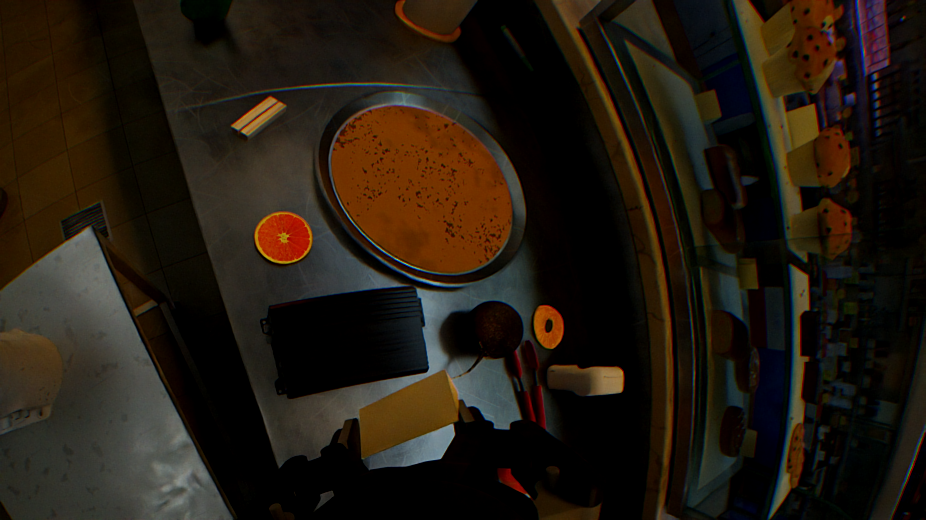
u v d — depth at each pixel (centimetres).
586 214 38.1
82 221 87.1
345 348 39.1
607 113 17.1
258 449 135.1
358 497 7.6
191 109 25.8
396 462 51.0
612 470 60.1
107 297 46.4
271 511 13.5
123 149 76.9
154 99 68.2
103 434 55.2
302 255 37.3
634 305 43.3
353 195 34.7
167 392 54.9
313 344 38.3
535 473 11.9
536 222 38.6
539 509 9.9
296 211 35.1
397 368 41.0
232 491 139.7
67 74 49.1
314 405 45.8
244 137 28.8
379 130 30.5
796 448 20.2
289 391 40.0
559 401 51.7
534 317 44.8
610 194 33.8
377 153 32.2
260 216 34.7
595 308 45.7
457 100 28.4
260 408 44.8
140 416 55.5
